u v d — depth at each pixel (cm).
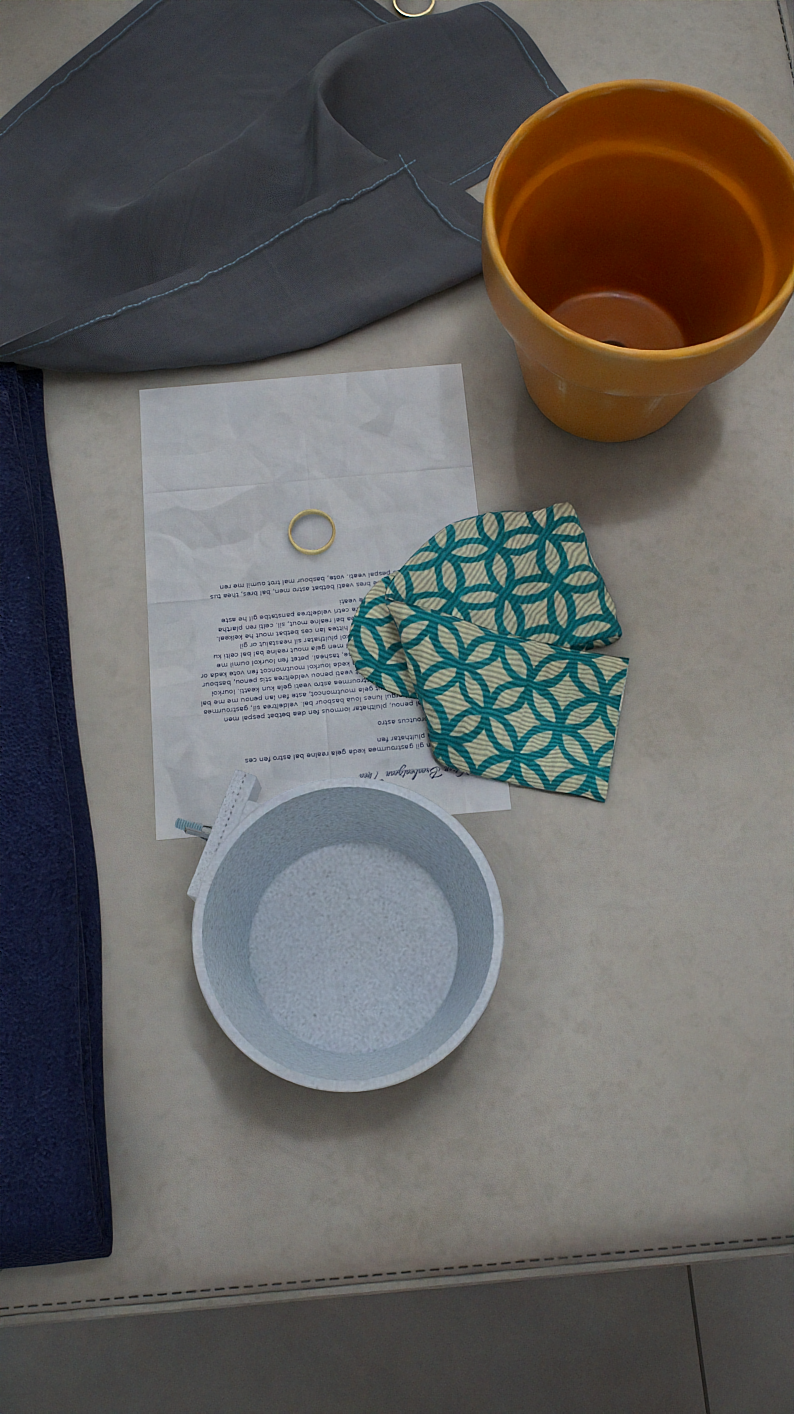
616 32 77.9
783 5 81.5
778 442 70.9
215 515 69.6
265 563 68.8
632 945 63.3
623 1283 117.5
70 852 62.7
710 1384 115.2
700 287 68.5
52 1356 116.3
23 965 61.3
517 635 66.9
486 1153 61.3
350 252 72.4
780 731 66.4
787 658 67.5
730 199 63.9
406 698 66.8
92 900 63.8
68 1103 59.4
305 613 68.1
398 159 73.8
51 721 64.4
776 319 59.3
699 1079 61.9
